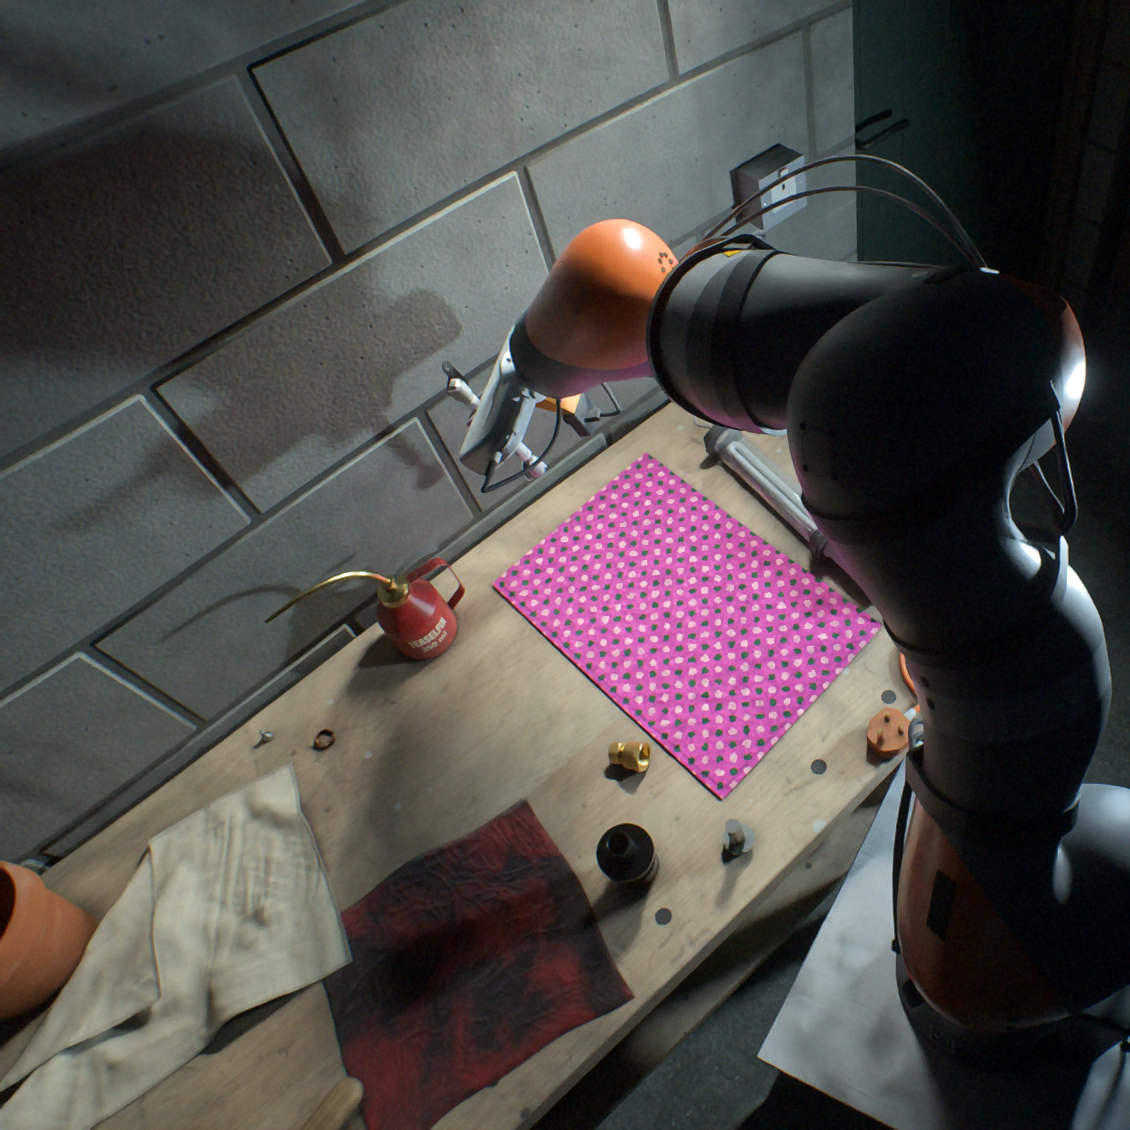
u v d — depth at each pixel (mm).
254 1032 819
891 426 468
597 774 1005
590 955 877
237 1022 824
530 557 1189
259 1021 825
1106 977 591
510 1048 816
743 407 631
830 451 483
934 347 481
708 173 1176
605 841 863
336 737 1028
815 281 619
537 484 1256
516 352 837
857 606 1142
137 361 736
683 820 972
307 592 930
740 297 614
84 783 910
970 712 557
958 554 497
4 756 825
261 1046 811
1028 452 531
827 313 610
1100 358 2601
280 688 1070
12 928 758
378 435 1002
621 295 739
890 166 725
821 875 1520
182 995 837
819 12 1160
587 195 1045
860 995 934
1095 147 2161
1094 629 571
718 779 998
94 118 621
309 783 989
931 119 1748
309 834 944
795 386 513
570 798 987
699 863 942
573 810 978
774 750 1024
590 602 1145
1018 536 533
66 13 575
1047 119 2098
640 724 1043
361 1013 832
